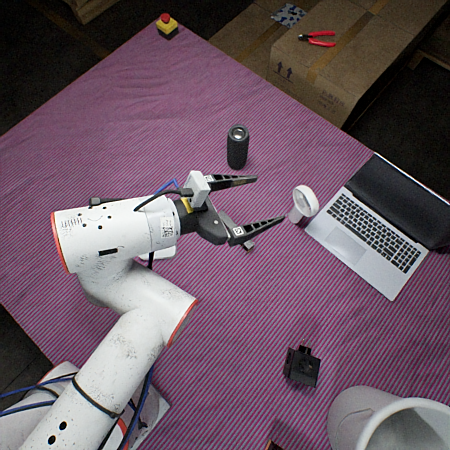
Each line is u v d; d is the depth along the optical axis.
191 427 0.787
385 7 1.377
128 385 0.342
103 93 1.157
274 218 0.438
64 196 1.012
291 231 0.967
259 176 1.034
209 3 2.348
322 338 0.859
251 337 0.861
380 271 0.911
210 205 0.413
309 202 0.775
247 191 1.015
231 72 1.190
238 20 1.719
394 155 1.883
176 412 0.799
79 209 0.332
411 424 0.750
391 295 0.887
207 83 1.172
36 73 2.117
